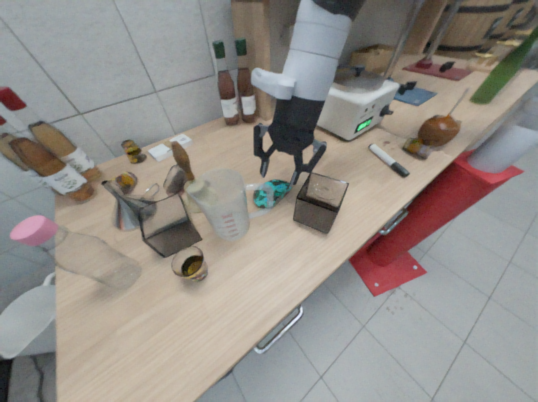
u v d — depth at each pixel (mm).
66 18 385
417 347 909
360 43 882
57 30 387
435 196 697
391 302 1037
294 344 946
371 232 363
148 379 247
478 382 822
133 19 440
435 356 885
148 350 266
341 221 383
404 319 984
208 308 296
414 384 830
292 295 300
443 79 800
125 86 505
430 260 1168
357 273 1146
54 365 466
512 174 560
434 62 939
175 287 320
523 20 1200
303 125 284
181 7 476
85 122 501
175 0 462
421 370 857
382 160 494
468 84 754
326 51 226
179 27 497
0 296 583
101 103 497
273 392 842
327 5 200
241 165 517
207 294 309
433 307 1010
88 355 267
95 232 403
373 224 374
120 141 576
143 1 432
